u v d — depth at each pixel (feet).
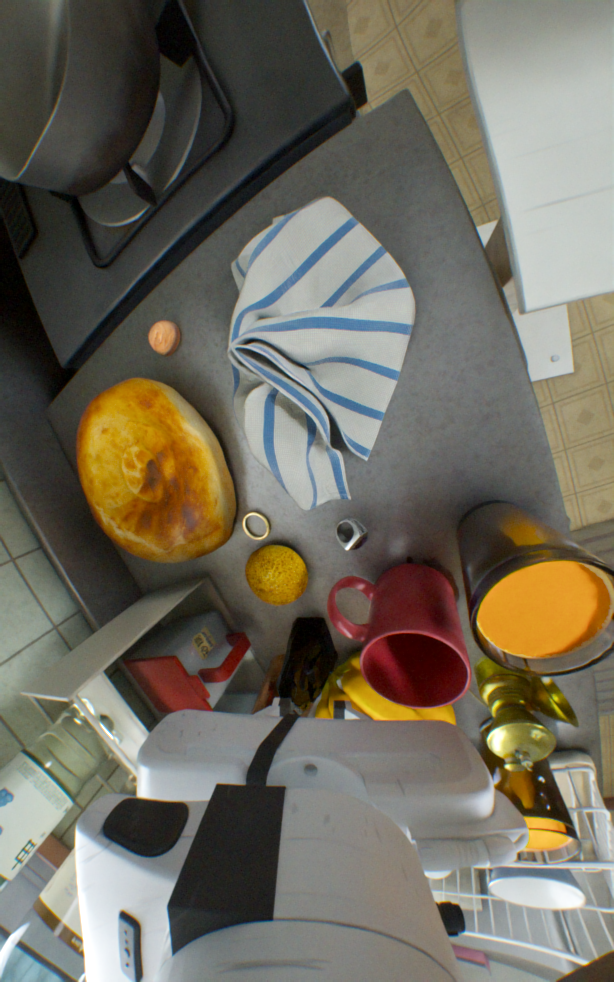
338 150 0.618
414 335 0.718
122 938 0.214
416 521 0.879
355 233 0.672
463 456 0.778
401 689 0.770
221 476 0.955
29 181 0.548
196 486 0.944
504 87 0.440
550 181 0.480
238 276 0.775
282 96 0.599
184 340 0.919
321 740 0.541
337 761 0.432
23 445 1.138
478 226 2.343
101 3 0.403
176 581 1.326
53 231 0.933
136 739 0.832
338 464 0.879
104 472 1.077
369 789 0.412
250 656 1.307
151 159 0.745
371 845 0.252
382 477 0.868
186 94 0.647
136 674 1.117
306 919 0.173
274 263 0.669
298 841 0.245
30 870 0.787
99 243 0.895
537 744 0.676
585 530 2.894
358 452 0.827
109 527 1.107
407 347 0.733
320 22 1.409
